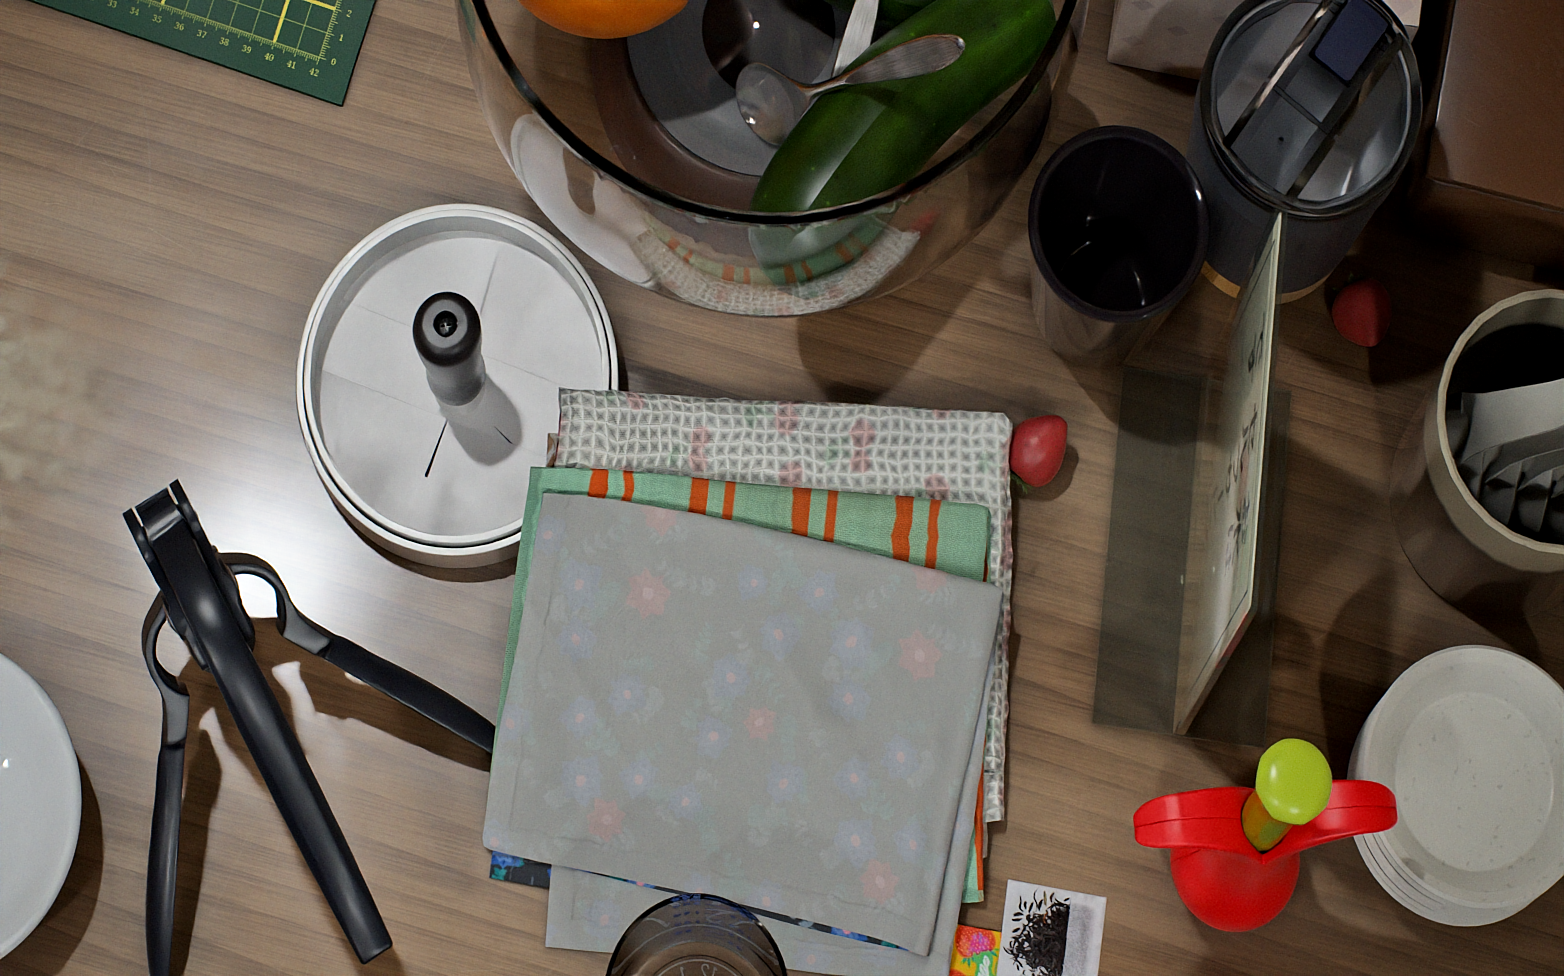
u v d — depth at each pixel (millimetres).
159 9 1412
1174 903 1331
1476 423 1306
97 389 1375
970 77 1307
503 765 1324
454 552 1341
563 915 1325
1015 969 1322
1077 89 1411
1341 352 1385
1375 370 1383
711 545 1334
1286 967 1326
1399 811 1293
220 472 1368
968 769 1315
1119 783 1342
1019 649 1354
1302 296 1389
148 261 1389
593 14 1296
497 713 1346
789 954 1322
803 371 1381
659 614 1332
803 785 1319
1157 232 1358
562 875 1327
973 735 1315
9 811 1326
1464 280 1393
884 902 1323
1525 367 1358
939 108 1304
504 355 1372
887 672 1328
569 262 1366
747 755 1320
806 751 1320
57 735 1306
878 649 1330
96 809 1335
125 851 1331
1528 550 1266
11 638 1351
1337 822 1229
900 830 1320
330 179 1398
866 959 1322
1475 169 1336
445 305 1300
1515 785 1298
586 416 1336
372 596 1356
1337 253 1339
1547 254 1377
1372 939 1329
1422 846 1291
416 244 1383
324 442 1363
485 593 1357
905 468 1354
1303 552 1365
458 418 1366
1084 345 1345
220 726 1343
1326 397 1380
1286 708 1350
